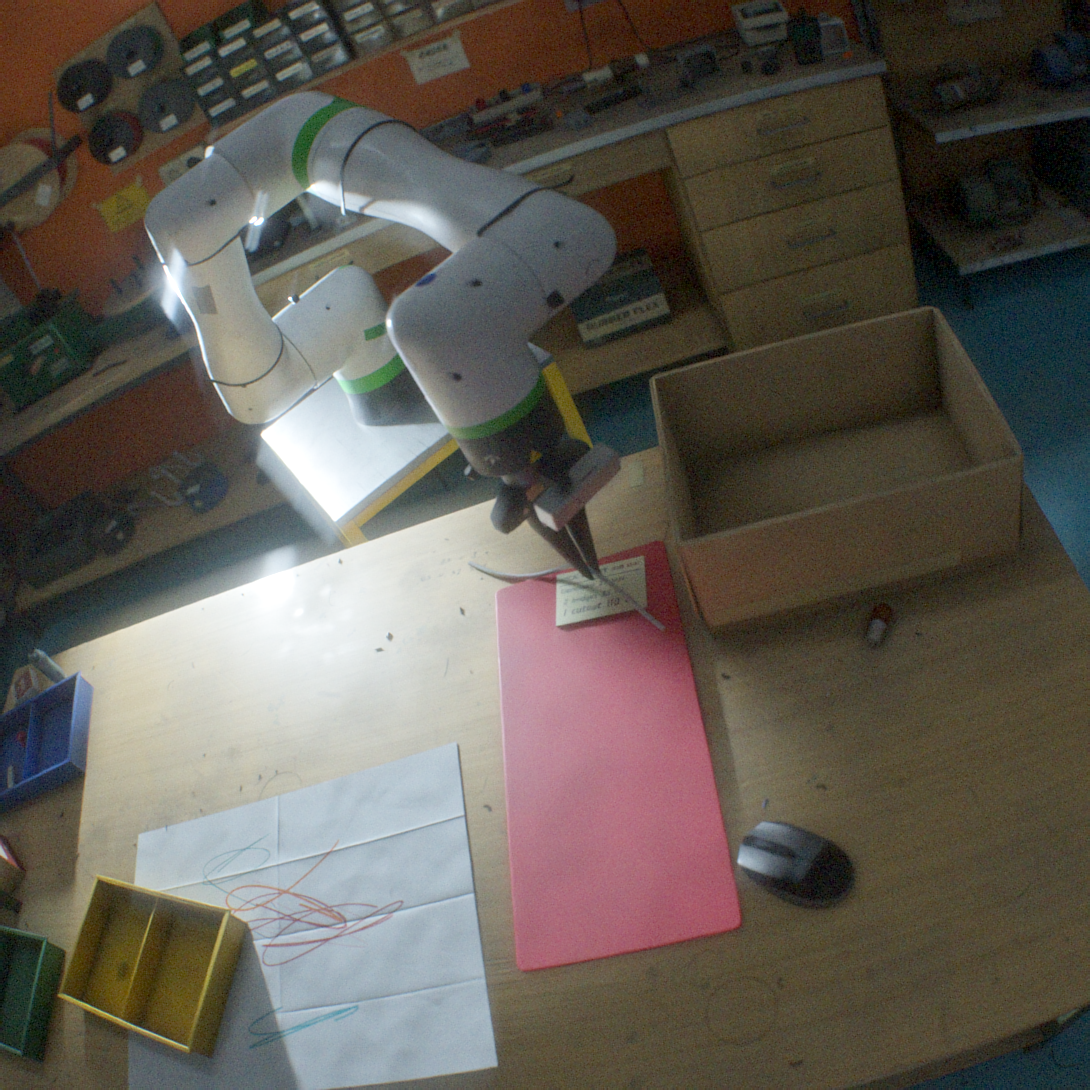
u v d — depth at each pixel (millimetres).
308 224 2089
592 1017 689
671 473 879
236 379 1177
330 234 1969
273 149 900
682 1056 640
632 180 2511
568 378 2441
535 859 808
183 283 965
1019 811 669
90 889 966
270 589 1219
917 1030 583
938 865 670
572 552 935
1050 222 2208
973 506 766
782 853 700
